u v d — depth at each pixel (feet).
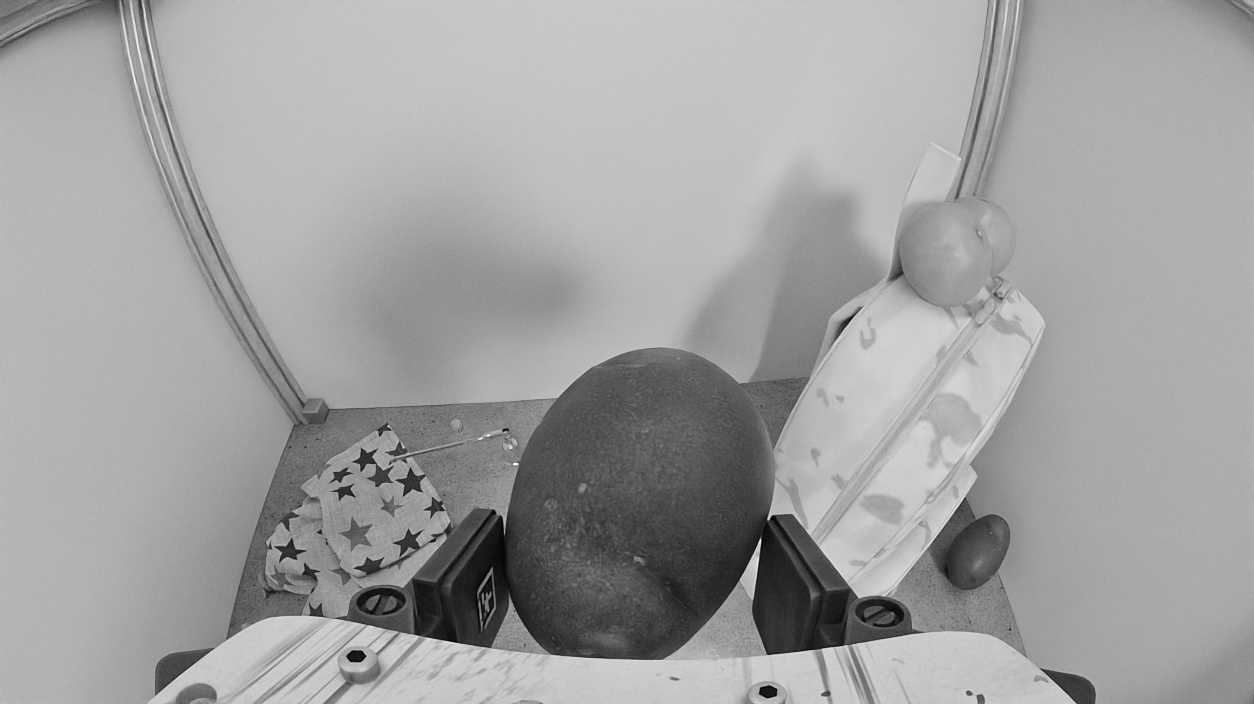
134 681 0.577
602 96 1.188
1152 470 0.577
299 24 0.909
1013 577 1.118
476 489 1.684
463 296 1.619
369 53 1.019
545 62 1.109
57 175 0.541
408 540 1.459
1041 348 1.089
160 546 0.929
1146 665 0.365
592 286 1.632
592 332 1.775
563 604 0.276
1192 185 0.381
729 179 1.382
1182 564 0.375
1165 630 0.350
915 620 1.169
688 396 0.338
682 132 1.273
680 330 1.797
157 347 1.064
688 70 1.145
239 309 1.452
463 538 0.303
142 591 0.780
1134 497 0.633
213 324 1.381
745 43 1.088
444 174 1.306
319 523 1.472
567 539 0.298
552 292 1.637
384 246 1.450
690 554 0.284
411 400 1.973
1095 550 0.751
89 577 0.574
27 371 0.482
